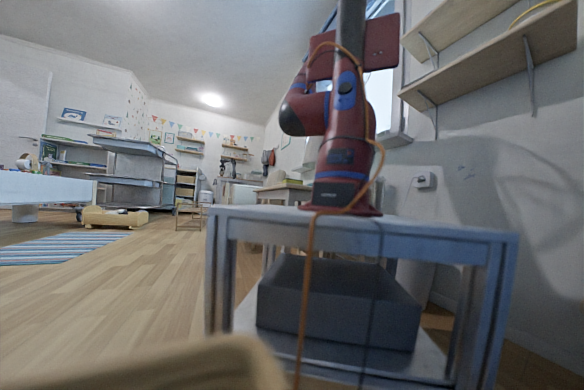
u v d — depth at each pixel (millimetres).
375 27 377
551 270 409
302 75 569
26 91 1758
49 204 1882
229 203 2060
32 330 357
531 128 458
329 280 353
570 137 393
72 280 584
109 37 1780
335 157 335
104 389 63
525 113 470
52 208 1888
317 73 437
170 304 537
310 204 353
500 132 523
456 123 645
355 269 427
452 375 223
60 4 1410
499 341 193
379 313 280
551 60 421
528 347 426
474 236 199
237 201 1973
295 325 303
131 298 536
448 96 641
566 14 315
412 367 244
